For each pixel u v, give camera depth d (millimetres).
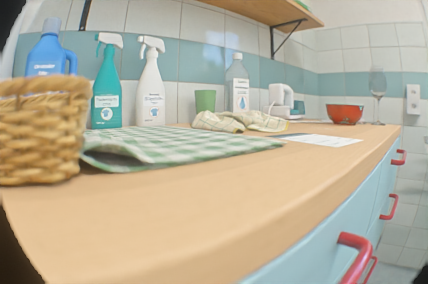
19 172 84
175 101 711
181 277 64
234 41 856
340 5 1130
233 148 242
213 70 801
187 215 96
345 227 188
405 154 481
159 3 627
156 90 569
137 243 68
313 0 1278
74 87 104
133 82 609
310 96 1282
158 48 574
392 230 929
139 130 426
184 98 732
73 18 445
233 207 106
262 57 972
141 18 596
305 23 903
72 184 116
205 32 762
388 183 477
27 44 354
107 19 522
